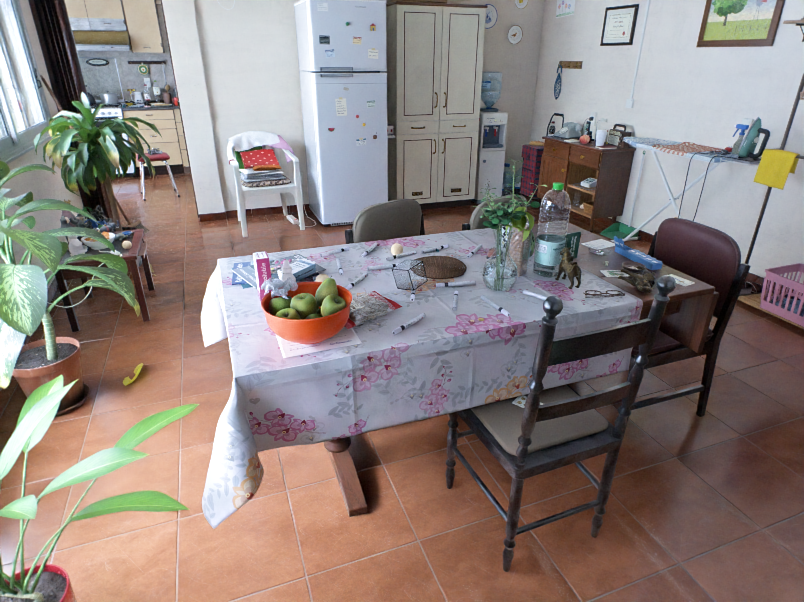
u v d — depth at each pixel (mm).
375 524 1798
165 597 1550
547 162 5209
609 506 1878
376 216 2416
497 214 1617
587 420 1603
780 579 1619
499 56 5500
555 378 1692
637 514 1846
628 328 1313
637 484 1976
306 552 1694
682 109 4079
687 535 1766
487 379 1583
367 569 1640
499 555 1690
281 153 5103
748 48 3528
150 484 1958
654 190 4454
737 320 3223
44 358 2298
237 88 4733
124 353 2814
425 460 2085
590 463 2077
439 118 5103
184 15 4340
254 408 1344
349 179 4745
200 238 4586
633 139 4213
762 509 1870
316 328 1333
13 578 1279
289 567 1644
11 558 1666
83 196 4642
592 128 5050
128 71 6812
